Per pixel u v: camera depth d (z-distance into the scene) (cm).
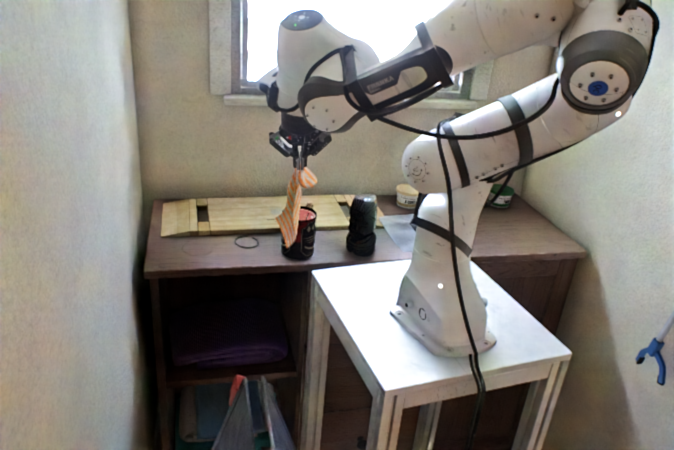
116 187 113.3
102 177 97.2
